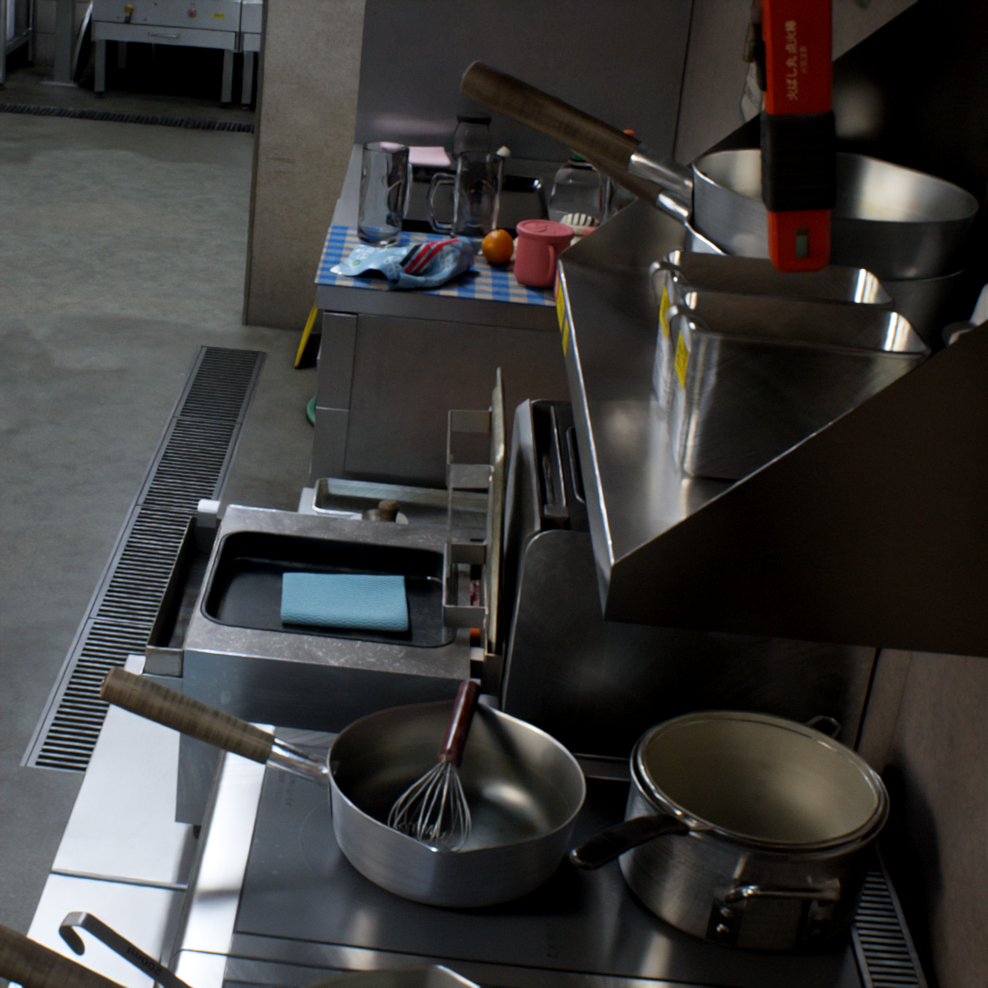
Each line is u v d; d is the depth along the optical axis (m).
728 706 1.644
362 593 1.879
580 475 1.816
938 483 0.898
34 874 2.493
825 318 1.095
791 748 1.479
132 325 4.744
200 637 1.722
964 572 0.912
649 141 3.307
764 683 1.631
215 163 6.478
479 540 2.493
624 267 1.475
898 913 1.397
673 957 1.338
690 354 1.047
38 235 5.485
